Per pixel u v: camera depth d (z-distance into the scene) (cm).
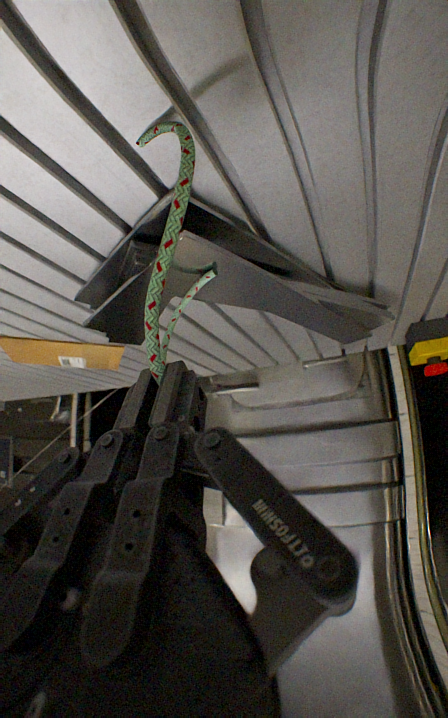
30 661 5.2
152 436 9.9
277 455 81.2
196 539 8.6
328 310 29.3
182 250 19.7
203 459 8.4
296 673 62.0
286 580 5.6
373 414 74.8
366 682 56.5
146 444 9.7
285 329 43.6
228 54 10.5
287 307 28.5
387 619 57.5
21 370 61.3
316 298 28.1
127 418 11.3
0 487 136.6
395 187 17.8
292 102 12.7
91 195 19.6
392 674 55.1
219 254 20.3
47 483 9.6
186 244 19.1
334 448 75.1
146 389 12.4
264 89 12.1
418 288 31.8
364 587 61.7
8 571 7.7
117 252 23.5
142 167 17.9
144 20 10.0
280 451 81.2
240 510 6.8
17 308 33.5
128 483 8.0
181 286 24.2
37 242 22.6
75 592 5.9
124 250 23.3
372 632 58.0
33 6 9.0
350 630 59.9
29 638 5.1
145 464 9.0
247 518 6.5
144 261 22.0
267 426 87.0
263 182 18.4
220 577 6.7
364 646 57.9
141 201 19.7
